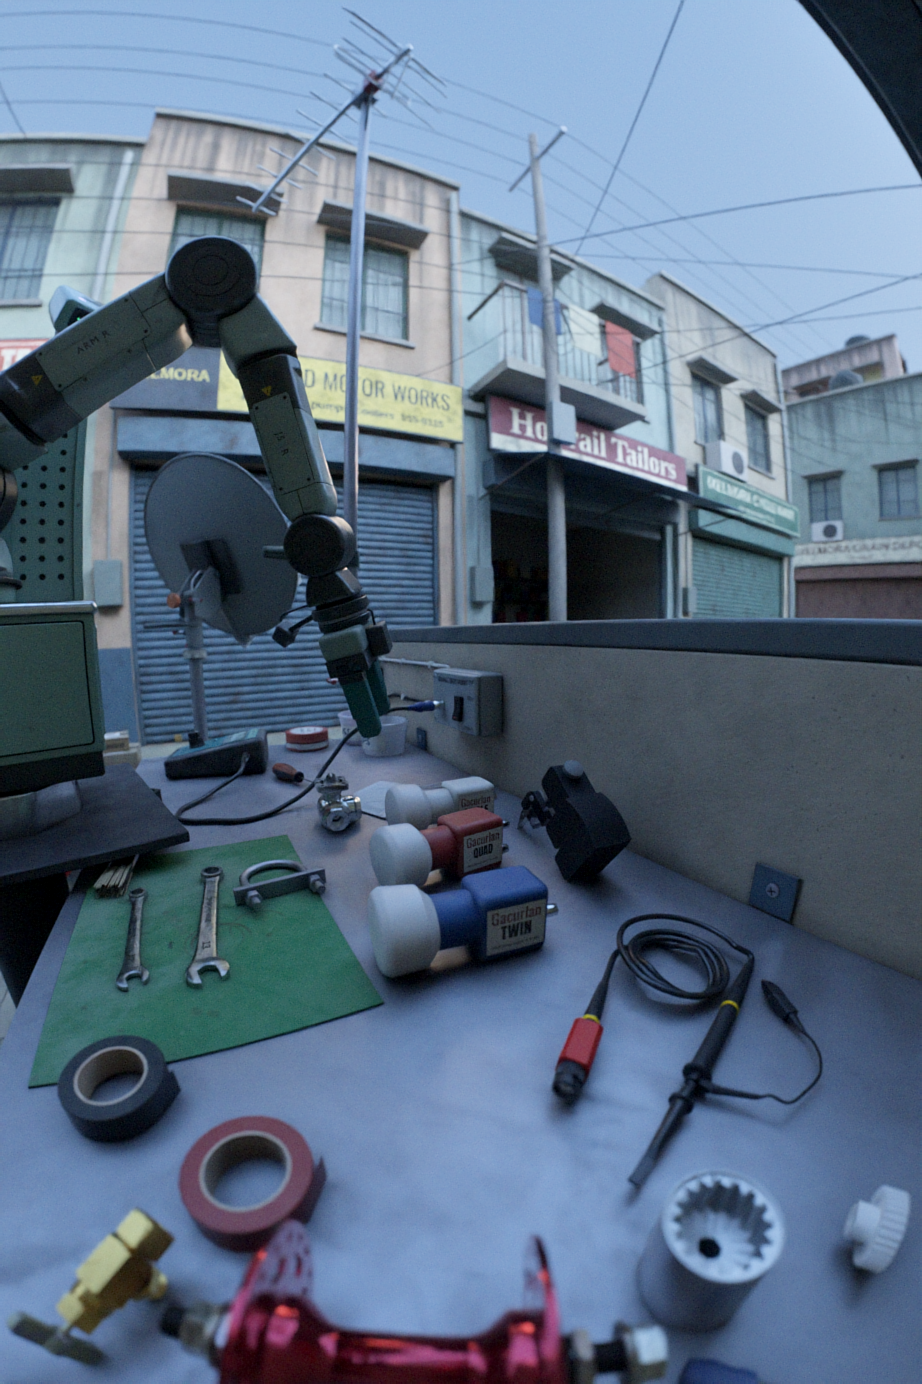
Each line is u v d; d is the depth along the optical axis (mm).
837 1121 153
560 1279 112
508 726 678
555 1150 169
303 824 563
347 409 1039
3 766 379
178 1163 150
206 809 603
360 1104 195
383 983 289
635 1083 201
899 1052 180
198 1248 115
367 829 551
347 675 545
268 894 387
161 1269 103
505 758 691
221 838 513
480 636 724
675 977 280
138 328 373
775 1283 93
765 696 343
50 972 260
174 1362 71
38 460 491
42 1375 50
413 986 287
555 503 4390
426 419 4229
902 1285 73
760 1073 193
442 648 843
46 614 395
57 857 361
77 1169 134
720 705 381
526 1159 165
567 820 421
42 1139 143
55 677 406
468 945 332
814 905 307
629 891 397
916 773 244
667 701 432
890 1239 82
